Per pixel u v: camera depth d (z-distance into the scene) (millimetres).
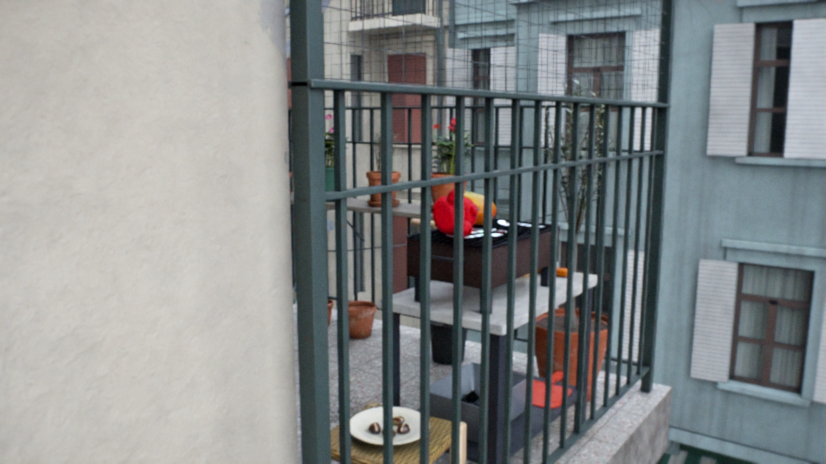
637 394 2399
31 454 675
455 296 1280
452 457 1335
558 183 1599
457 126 1229
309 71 889
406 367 2674
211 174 827
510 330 1471
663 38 2223
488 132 1316
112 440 749
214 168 830
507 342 1479
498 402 1590
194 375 834
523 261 1714
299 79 899
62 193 678
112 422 748
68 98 674
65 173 679
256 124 878
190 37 784
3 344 644
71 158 683
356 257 3221
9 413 654
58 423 696
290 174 3255
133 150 739
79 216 696
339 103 958
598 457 1949
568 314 1740
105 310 729
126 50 720
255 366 916
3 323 642
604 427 2142
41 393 679
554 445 2025
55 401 691
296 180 927
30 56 639
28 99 642
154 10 742
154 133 758
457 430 1321
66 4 662
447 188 2606
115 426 751
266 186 902
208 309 843
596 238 2470
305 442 987
